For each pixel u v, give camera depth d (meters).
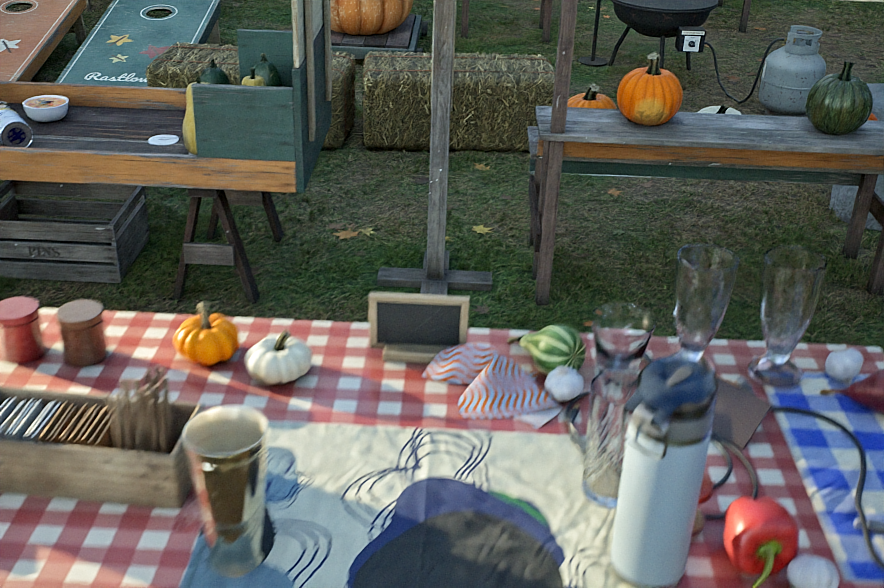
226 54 4.733
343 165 4.495
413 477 1.232
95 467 1.149
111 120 3.563
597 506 1.196
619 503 1.053
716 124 3.288
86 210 3.759
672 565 1.048
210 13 5.777
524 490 1.217
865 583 1.102
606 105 3.485
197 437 1.049
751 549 1.075
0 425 1.196
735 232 4.006
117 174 3.119
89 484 1.162
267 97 2.986
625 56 6.248
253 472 1.017
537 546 1.133
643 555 1.042
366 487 1.212
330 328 1.535
